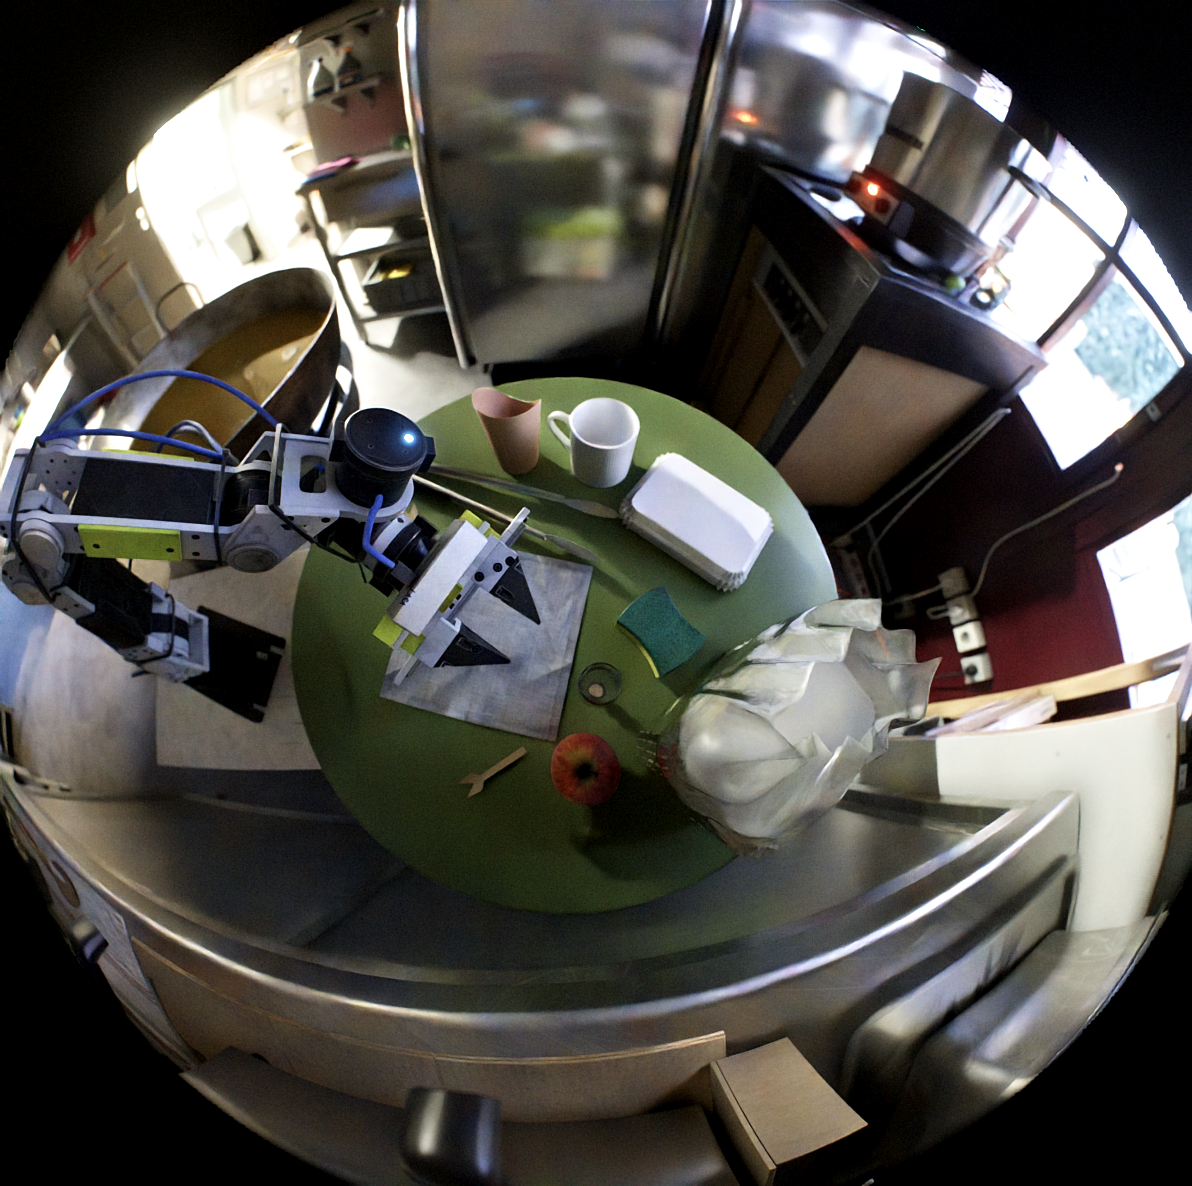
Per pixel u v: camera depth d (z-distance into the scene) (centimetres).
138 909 13.9
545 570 47.0
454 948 31.9
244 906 27.3
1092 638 54.1
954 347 56.2
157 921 14.3
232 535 21.0
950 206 36.7
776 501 53.6
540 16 25.3
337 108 58.6
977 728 59.1
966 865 24.6
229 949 16.8
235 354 67.0
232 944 17.7
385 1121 8.9
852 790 68.1
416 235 112.0
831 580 50.3
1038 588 71.0
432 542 32.2
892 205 44.3
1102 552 51.9
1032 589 73.0
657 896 36.1
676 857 37.7
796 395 76.3
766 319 93.2
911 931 20.5
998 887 21.5
